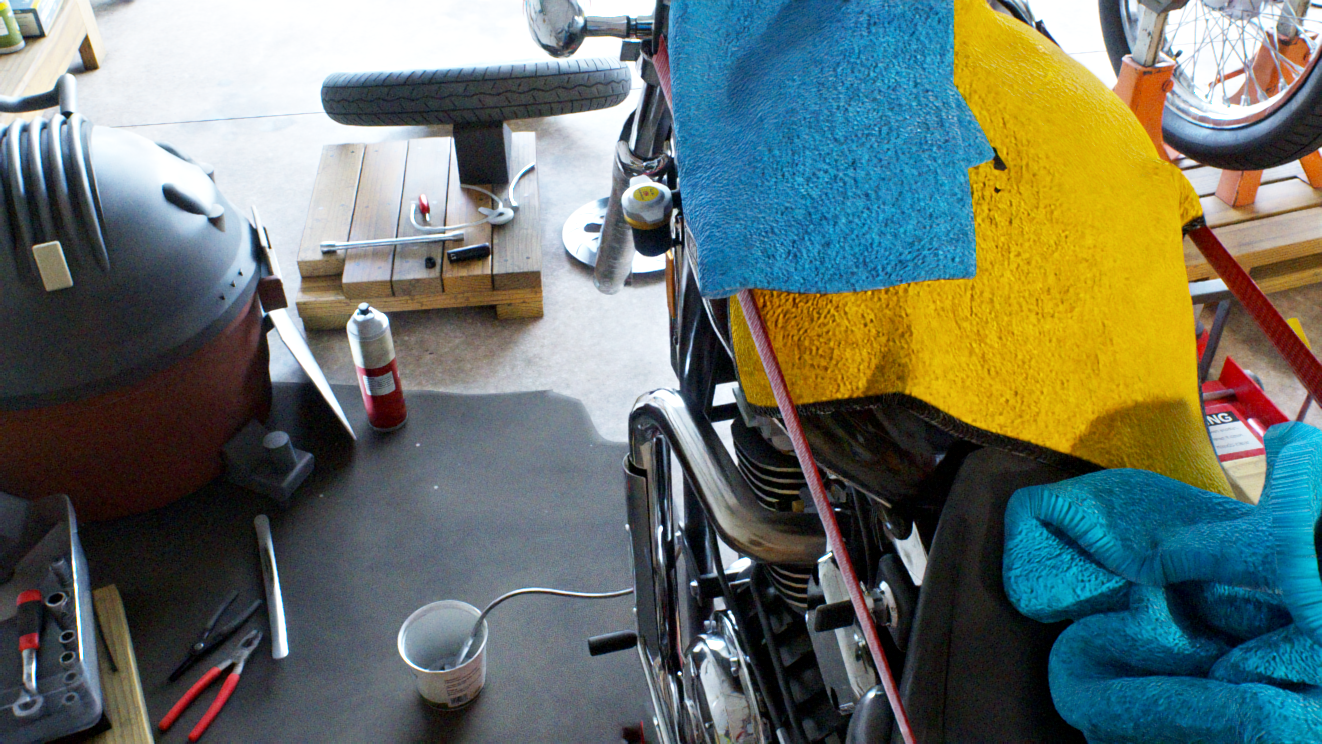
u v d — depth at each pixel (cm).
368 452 203.2
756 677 106.7
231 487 197.5
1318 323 225.3
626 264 166.2
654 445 119.7
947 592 71.3
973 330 74.3
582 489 195.4
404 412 207.1
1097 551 68.9
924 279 73.9
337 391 214.9
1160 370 76.6
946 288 74.3
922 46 79.1
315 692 166.7
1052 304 74.9
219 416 181.7
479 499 194.2
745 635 109.2
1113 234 77.0
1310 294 232.2
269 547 186.2
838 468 78.3
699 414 108.6
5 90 264.8
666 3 99.0
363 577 182.1
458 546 186.5
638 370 219.0
